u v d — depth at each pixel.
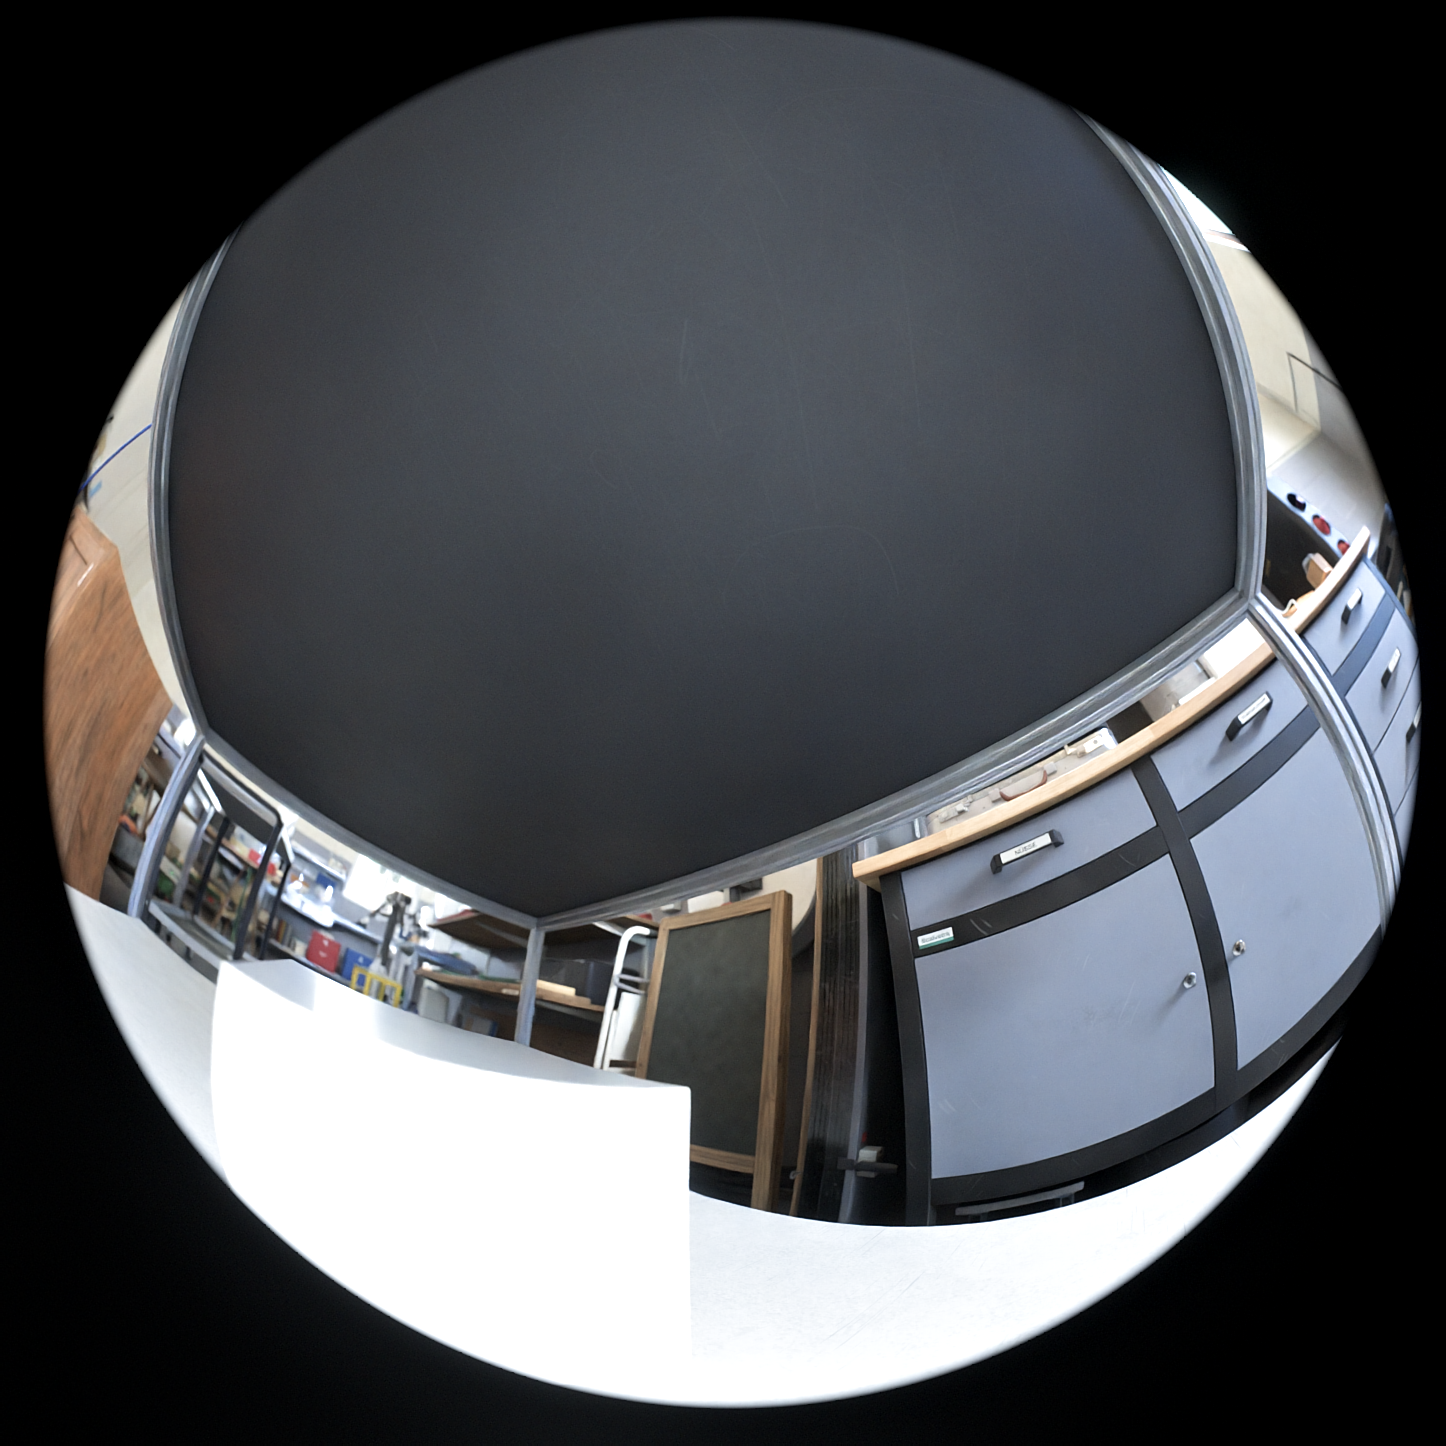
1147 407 0.181
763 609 0.376
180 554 0.209
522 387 0.225
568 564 0.339
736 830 0.674
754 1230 0.247
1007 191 0.081
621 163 0.100
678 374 0.230
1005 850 0.580
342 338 0.146
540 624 0.384
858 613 0.376
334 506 0.260
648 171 0.108
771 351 0.218
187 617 0.292
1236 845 0.293
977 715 0.475
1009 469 0.262
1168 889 0.364
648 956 1.767
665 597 0.366
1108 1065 0.283
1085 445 0.229
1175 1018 0.245
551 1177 0.103
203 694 0.436
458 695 0.453
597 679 0.437
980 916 0.576
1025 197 0.079
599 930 1.864
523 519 0.305
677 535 0.323
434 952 2.588
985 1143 0.325
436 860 0.879
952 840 0.659
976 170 0.075
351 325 0.140
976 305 0.170
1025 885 0.550
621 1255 0.084
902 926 0.659
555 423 0.250
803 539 0.325
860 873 0.745
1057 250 0.108
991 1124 0.343
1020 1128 0.309
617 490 0.293
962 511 0.296
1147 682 0.375
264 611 0.328
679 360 0.223
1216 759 0.375
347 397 0.189
